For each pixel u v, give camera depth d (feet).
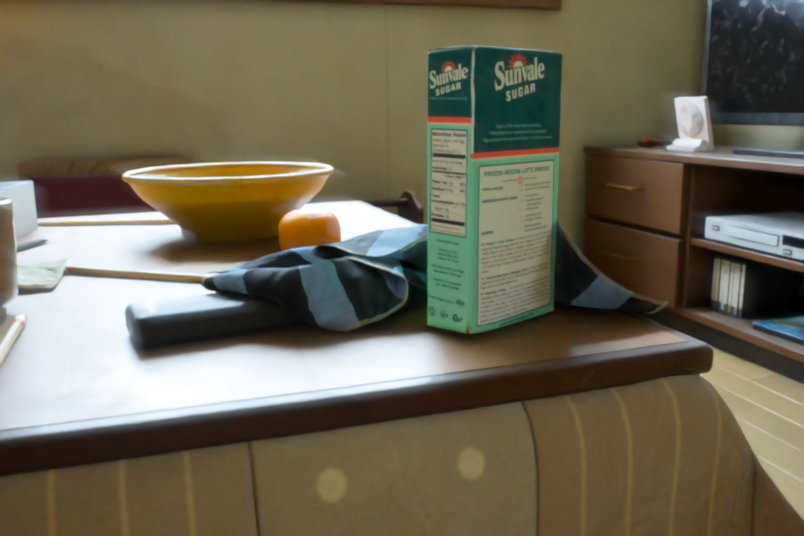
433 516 1.243
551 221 1.633
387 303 1.622
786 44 5.113
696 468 1.402
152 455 1.148
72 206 5.218
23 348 1.486
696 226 5.443
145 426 1.130
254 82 5.704
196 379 1.303
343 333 1.563
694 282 5.539
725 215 5.505
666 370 1.425
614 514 1.363
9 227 1.695
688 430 1.390
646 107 6.812
